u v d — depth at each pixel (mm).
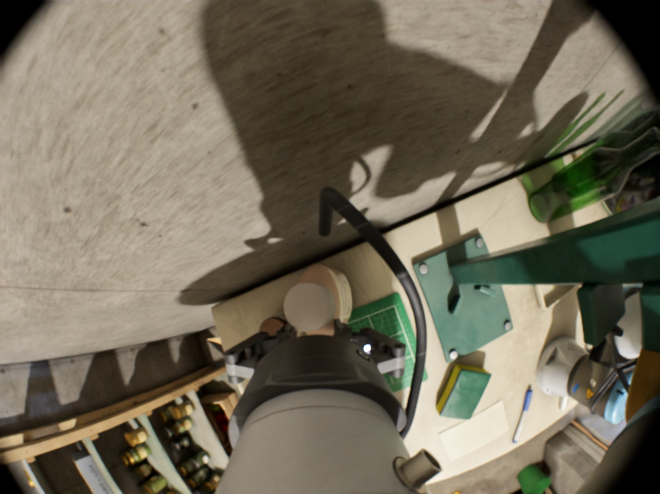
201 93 57
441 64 68
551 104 97
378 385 65
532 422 225
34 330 136
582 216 237
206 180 106
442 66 70
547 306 249
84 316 198
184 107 59
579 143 228
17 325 94
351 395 62
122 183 74
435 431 295
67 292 122
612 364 83
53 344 243
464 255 314
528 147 199
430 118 113
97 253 107
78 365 564
